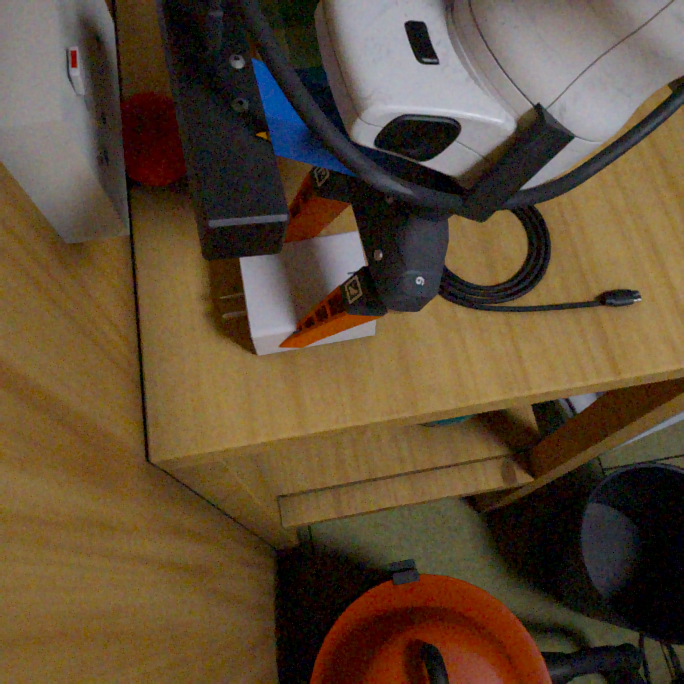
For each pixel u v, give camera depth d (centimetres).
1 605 21.1
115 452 35.4
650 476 107.2
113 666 30.0
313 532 125.8
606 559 123.8
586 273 45.7
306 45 53.4
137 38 53.7
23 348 26.0
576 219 47.4
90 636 27.9
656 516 118.2
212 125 23.3
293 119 25.4
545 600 121.4
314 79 52.1
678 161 49.2
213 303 44.9
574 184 28.1
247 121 23.7
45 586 24.4
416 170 30.1
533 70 23.7
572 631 119.5
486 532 125.9
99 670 28.3
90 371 33.5
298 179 48.6
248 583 78.3
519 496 108.2
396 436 90.4
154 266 45.9
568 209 47.7
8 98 25.8
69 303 32.1
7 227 26.4
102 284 38.3
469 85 24.8
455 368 43.1
